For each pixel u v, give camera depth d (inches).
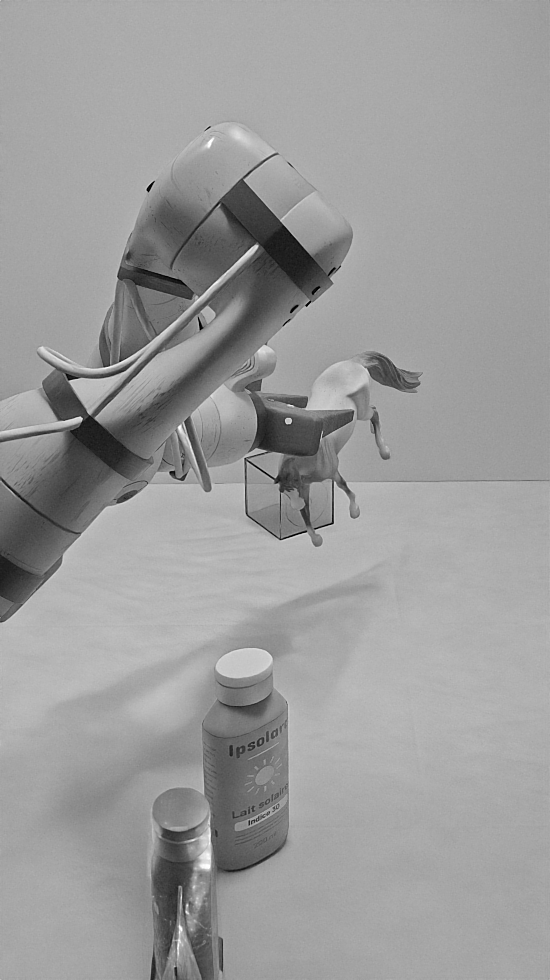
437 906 48.22
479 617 63.87
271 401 52.19
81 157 68.26
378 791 53.48
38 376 72.96
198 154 33.21
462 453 74.76
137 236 34.93
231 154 33.34
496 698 58.52
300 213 33.43
